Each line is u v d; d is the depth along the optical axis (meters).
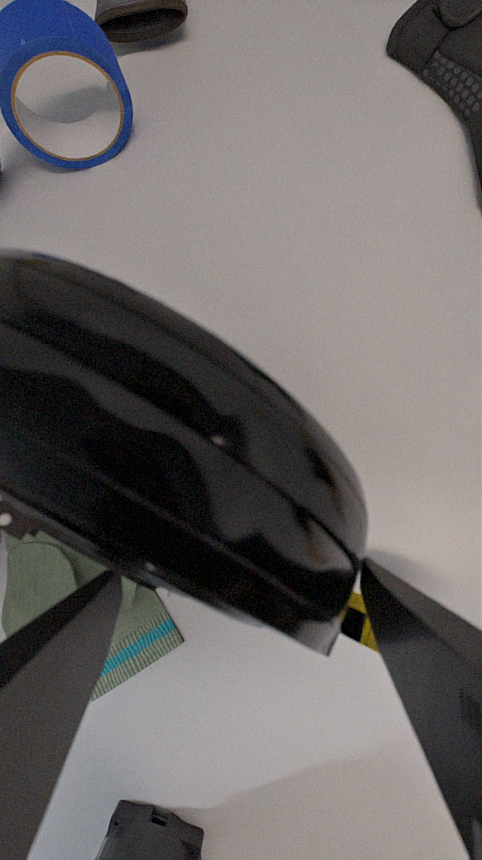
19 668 0.058
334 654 0.207
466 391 0.219
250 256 0.245
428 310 0.228
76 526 0.054
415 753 0.196
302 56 0.263
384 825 0.192
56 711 0.067
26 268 0.051
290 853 0.195
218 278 0.245
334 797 0.196
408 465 0.217
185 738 0.208
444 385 0.221
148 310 0.050
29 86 0.285
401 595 0.077
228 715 0.208
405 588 0.080
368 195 0.243
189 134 0.263
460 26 0.231
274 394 0.054
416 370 0.224
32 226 0.266
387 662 0.081
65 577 0.208
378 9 0.262
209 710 0.209
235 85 0.265
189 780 0.205
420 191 0.239
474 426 0.216
